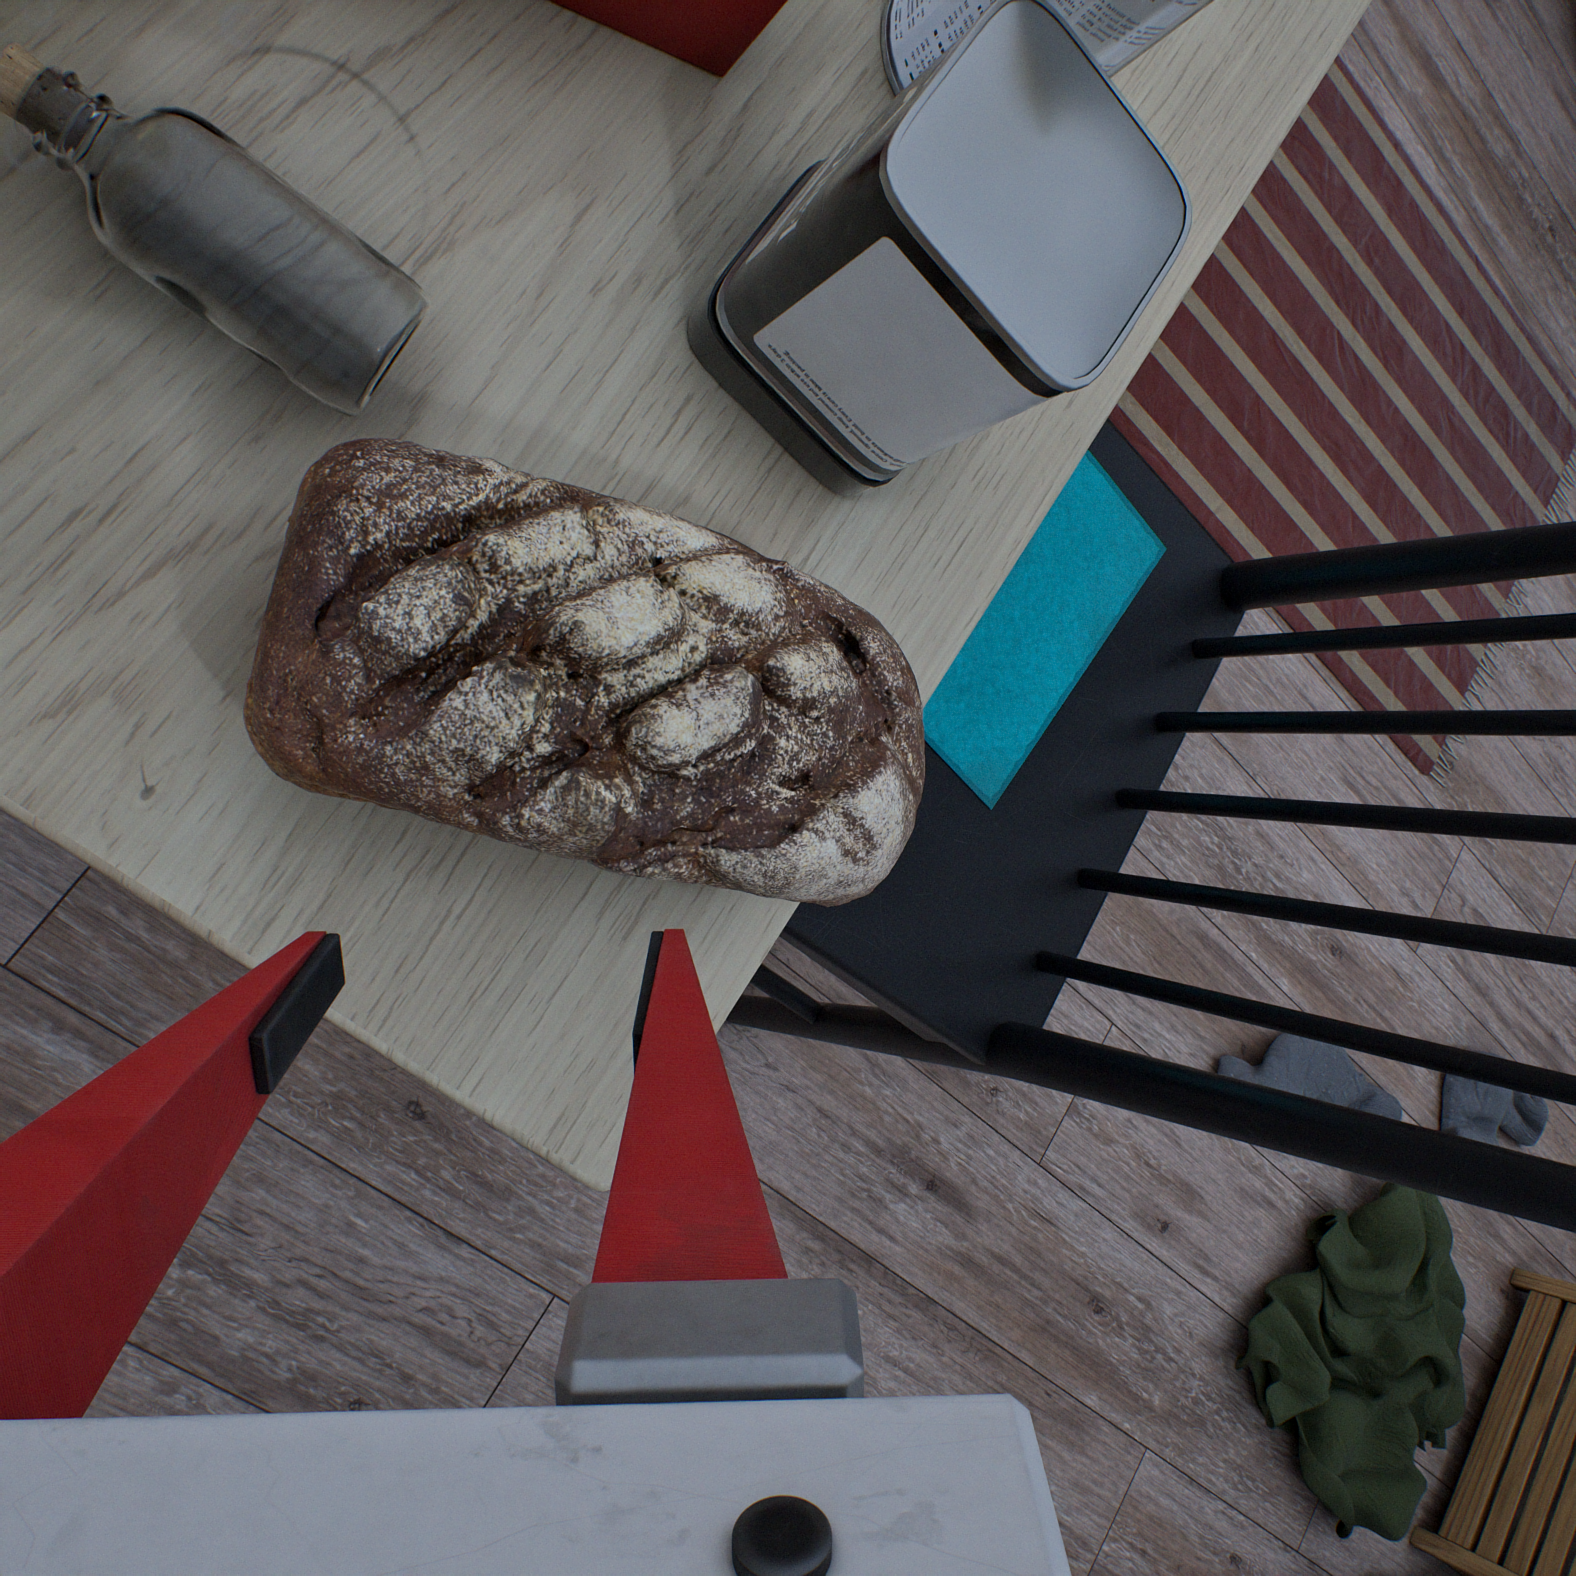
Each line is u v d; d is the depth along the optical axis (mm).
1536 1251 1840
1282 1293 1552
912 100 328
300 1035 180
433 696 279
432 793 282
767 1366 99
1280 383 1614
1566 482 1918
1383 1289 1541
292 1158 1036
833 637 337
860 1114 1296
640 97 405
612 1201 125
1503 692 1832
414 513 280
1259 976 1578
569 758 290
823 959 765
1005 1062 800
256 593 347
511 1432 88
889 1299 1308
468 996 372
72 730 325
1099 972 793
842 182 335
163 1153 143
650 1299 105
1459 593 1779
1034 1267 1399
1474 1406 1763
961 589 461
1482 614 1804
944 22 422
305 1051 1042
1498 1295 1795
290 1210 1034
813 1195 1268
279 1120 1032
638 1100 145
